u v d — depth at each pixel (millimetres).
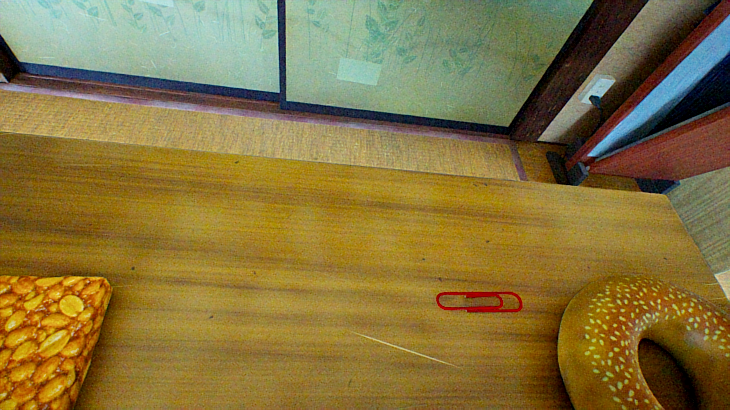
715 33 809
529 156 1315
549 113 1248
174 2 977
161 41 1069
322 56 1079
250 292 180
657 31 1018
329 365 167
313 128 1217
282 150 1140
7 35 1047
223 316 172
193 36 1058
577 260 224
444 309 192
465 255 213
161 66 1139
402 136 1265
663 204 266
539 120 1274
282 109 1243
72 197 193
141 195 201
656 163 1047
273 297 181
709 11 825
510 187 250
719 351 171
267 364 163
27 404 130
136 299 170
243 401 154
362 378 166
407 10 970
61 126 1055
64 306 150
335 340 174
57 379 136
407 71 1127
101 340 158
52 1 970
